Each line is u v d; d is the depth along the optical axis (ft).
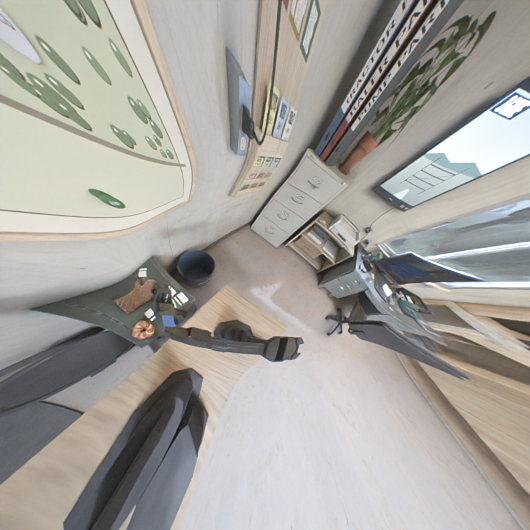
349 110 2.458
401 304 4.653
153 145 1.052
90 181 1.002
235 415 3.113
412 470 4.465
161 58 0.981
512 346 4.174
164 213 1.652
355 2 2.012
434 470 4.731
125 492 1.109
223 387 1.738
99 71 0.901
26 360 2.516
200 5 1.096
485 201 3.376
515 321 4.816
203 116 1.208
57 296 1.633
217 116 1.277
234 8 1.207
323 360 4.758
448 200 3.424
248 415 3.204
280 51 1.487
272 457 3.227
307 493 3.353
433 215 3.599
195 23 1.092
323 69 2.070
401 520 3.955
